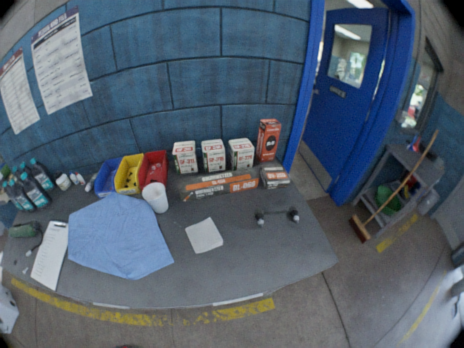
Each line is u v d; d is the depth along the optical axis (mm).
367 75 898
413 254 1010
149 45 417
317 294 988
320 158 1852
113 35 342
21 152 439
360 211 1569
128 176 691
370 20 578
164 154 695
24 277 222
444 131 928
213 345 744
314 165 2001
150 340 712
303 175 2027
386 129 924
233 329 840
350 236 1348
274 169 669
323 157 1787
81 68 372
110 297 317
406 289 756
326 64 1383
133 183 658
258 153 771
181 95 583
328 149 1673
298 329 800
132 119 595
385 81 762
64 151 572
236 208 581
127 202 579
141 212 551
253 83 605
